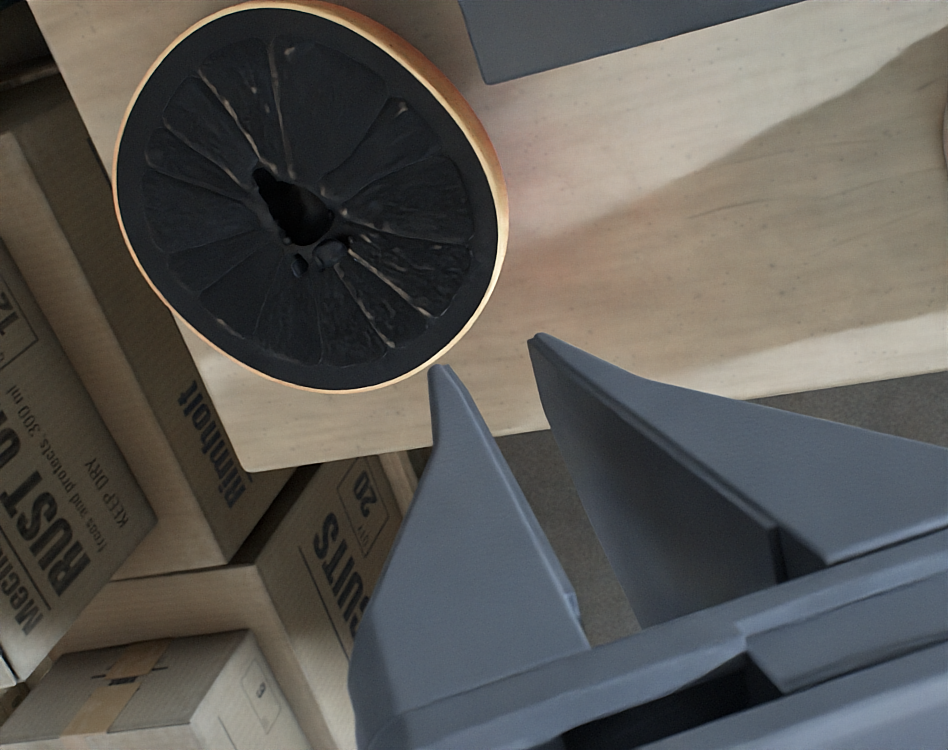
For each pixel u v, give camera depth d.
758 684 0.102
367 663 0.112
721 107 0.354
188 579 1.129
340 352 0.366
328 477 1.241
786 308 0.377
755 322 0.381
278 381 0.376
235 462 1.103
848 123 0.347
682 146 0.362
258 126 0.339
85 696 1.130
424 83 0.320
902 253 0.360
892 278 0.364
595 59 0.358
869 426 1.336
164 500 1.051
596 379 0.159
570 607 0.112
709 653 0.102
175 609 1.151
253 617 1.129
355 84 0.326
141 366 1.009
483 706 0.101
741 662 0.103
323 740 1.179
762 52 0.344
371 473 1.324
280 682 1.159
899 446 0.125
